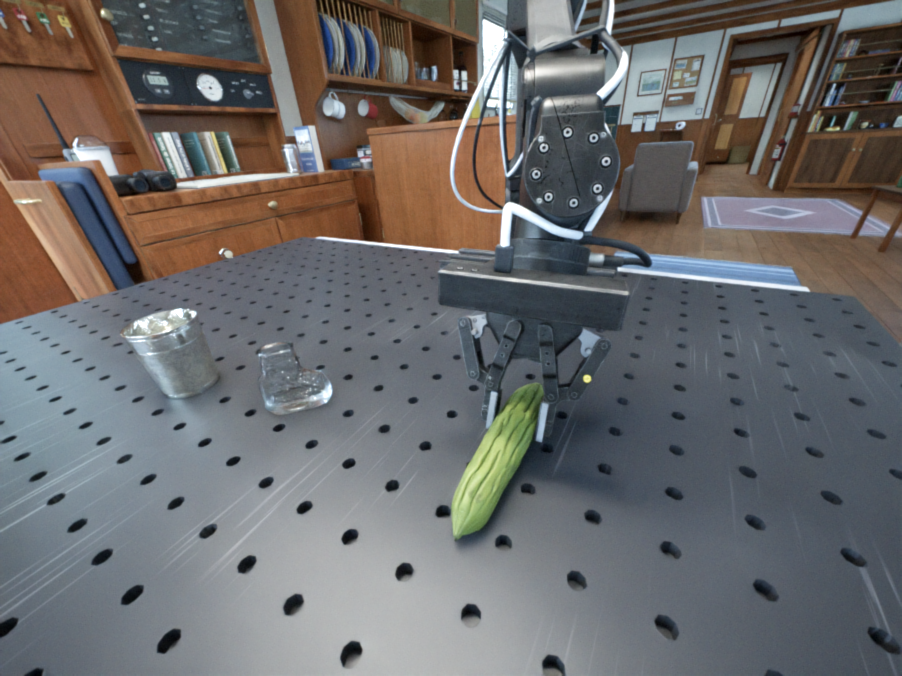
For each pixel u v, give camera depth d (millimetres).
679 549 240
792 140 5247
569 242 267
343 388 423
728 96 8841
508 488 289
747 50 6653
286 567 245
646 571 229
